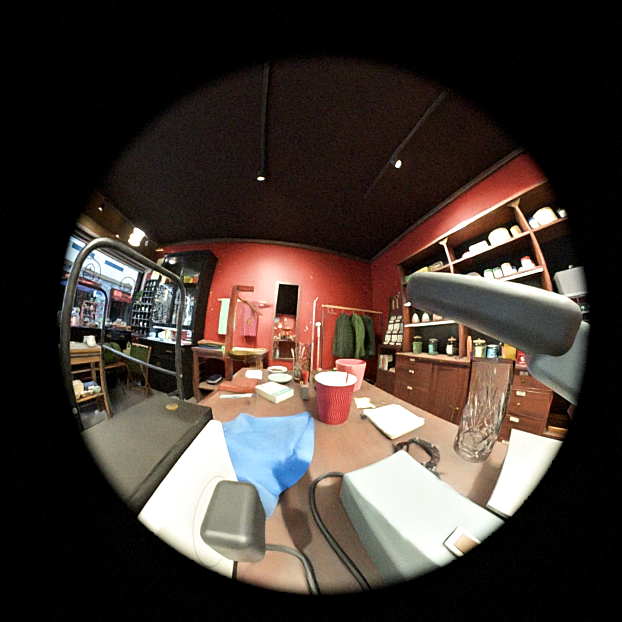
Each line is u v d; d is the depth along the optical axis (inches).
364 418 9.26
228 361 13.54
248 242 78.13
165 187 19.17
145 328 48.02
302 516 1.98
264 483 3.11
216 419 6.84
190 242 62.63
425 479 2.04
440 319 42.94
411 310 61.61
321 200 51.14
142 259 7.09
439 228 42.36
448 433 5.32
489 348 23.25
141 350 32.40
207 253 59.34
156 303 48.06
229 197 41.53
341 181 39.78
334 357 89.72
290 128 16.80
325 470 4.49
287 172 35.03
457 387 26.76
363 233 73.36
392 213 53.14
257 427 7.07
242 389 12.42
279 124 14.75
